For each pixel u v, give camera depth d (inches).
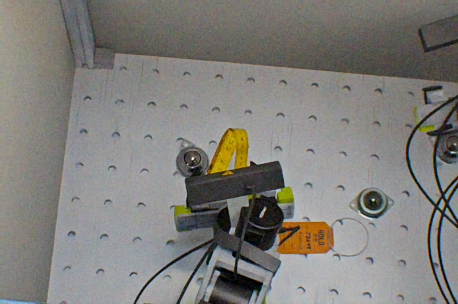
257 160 80.19
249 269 65.97
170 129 80.74
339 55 79.04
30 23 62.20
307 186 80.22
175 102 81.23
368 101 81.28
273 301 77.73
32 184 67.61
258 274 65.84
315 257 78.49
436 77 81.05
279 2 72.18
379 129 80.77
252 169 65.83
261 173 65.54
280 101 81.27
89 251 78.56
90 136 80.60
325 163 80.14
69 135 80.61
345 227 79.01
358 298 77.78
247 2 72.59
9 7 55.99
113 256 78.48
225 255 66.35
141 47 80.79
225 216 70.17
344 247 78.66
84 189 79.65
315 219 79.15
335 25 74.58
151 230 78.94
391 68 80.31
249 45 78.83
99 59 80.89
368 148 80.42
